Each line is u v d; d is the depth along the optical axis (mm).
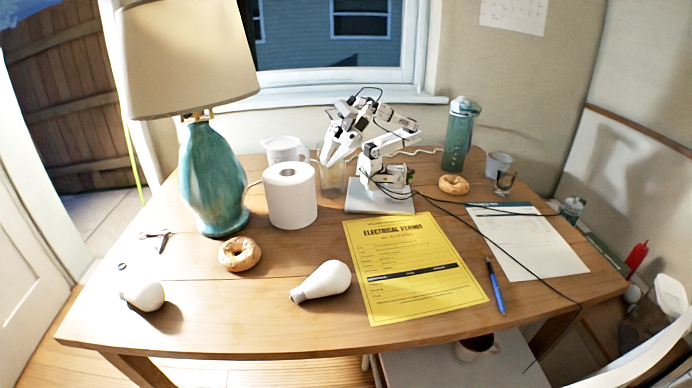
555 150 1125
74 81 1714
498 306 425
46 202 1142
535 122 1039
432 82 950
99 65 1695
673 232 624
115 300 430
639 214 768
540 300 426
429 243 568
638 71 698
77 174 2177
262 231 611
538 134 1073
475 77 923
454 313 422
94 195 2266
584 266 481
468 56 879
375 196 703
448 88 943
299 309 439
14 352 796
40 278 1052
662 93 620
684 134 565
